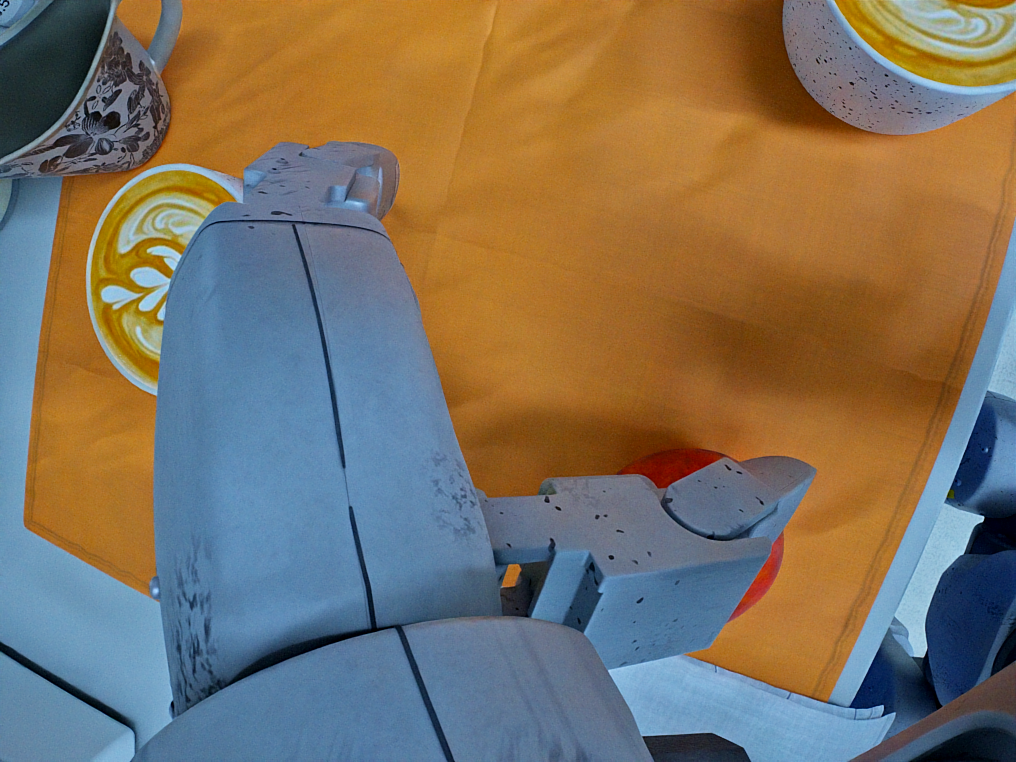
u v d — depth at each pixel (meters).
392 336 0.081
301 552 0.060
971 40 0.145
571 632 0.061
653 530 0.099
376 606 0.060
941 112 0.165
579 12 0.231
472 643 0.052
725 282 0.233
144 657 0.328
